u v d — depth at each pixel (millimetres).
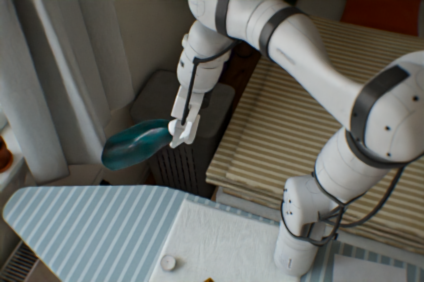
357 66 1884
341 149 616
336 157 624
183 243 1124
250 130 1677
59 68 1074
